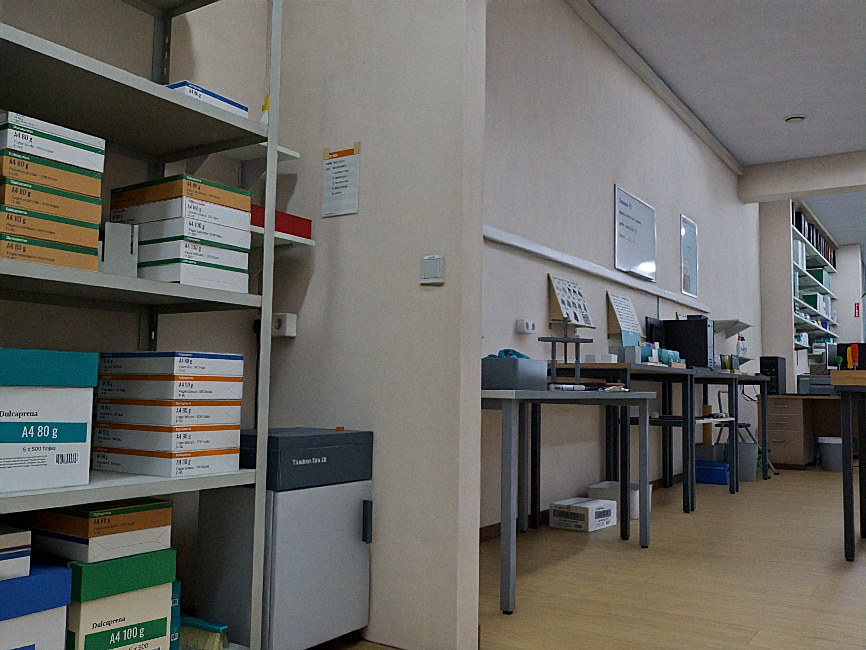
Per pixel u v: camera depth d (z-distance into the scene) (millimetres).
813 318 11789
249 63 2733
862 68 6220
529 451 4421
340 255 2539
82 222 1692
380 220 2461
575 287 4952
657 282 6422
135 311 2311
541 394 2851
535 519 4329
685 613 2720
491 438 4067
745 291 9124
